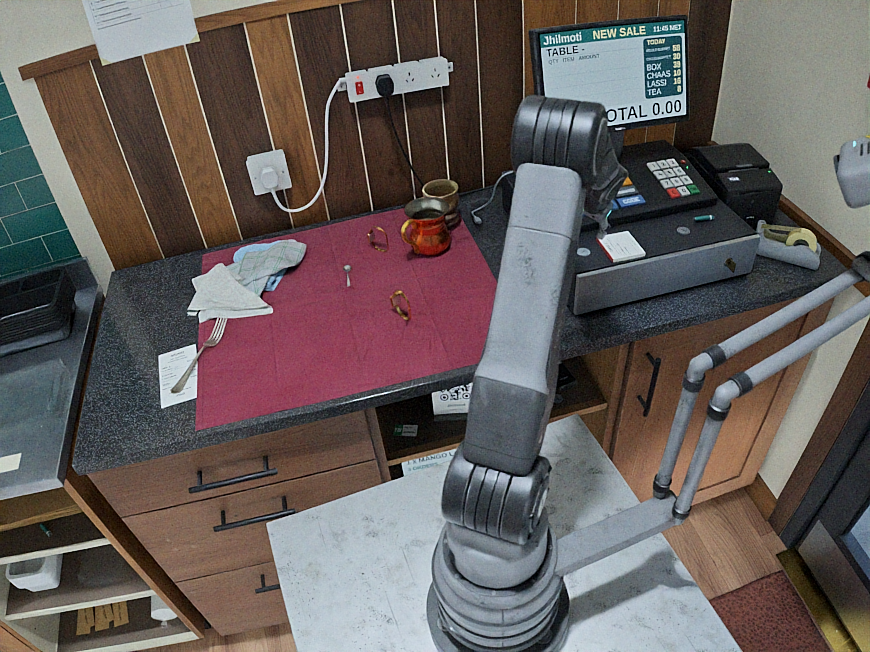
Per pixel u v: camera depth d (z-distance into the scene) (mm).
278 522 1038
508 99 1464
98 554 1483
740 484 1776
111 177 1331
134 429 1079
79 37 1124
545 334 584
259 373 1159
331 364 1162
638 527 769
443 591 746
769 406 1537
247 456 1147
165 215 1429
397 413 1403
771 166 1474
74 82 1175
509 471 616
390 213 1530
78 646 1547
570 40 1147
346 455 1214
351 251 1425
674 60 1207
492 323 603
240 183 1430
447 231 1367
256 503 1244
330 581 952
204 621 1669
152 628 1590
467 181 1583
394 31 1294
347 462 1229
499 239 1414
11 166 1243
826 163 1283
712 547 1765
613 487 1036
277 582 1463
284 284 1355
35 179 1279
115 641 1560
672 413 1431
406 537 1001
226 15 1179
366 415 1185
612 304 1202
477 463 630
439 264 1361
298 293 1327
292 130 1381
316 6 1215
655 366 1216
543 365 590
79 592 1402
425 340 1189
